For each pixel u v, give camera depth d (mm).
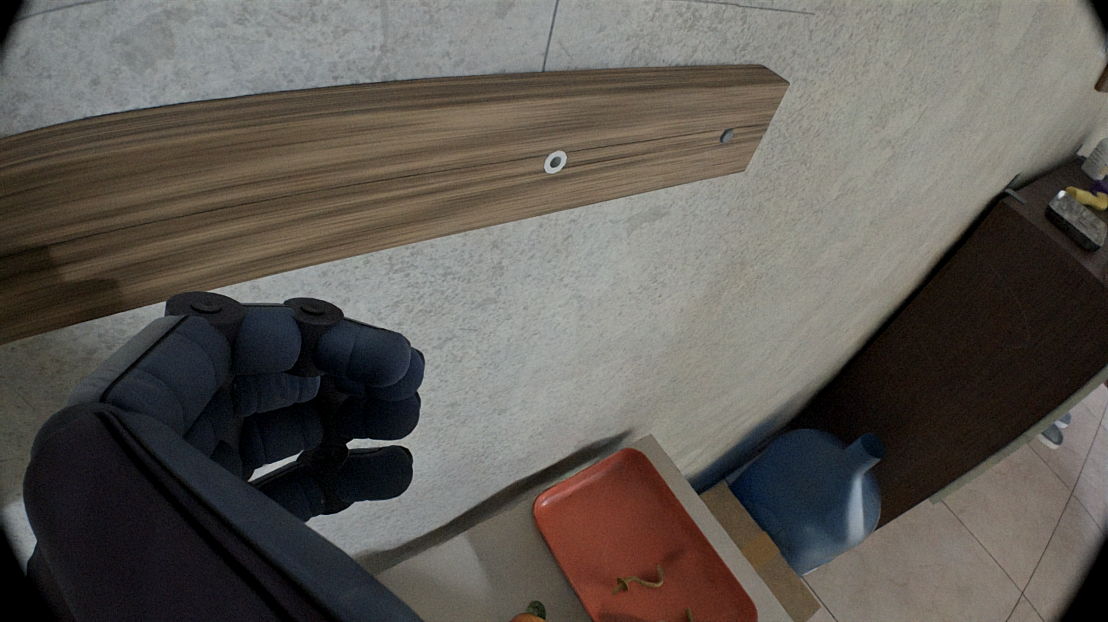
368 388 102
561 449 470
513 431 379
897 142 398
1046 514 1503
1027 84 509
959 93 404
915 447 1073
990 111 491
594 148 186
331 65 135
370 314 211
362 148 136
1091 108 953
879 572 1274
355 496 113
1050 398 826
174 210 119
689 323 420
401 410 112
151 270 125
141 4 101
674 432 677
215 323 73
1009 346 873
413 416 114
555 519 459
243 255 138
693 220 303
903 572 1284
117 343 154
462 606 396
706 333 462
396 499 353
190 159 113
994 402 915
